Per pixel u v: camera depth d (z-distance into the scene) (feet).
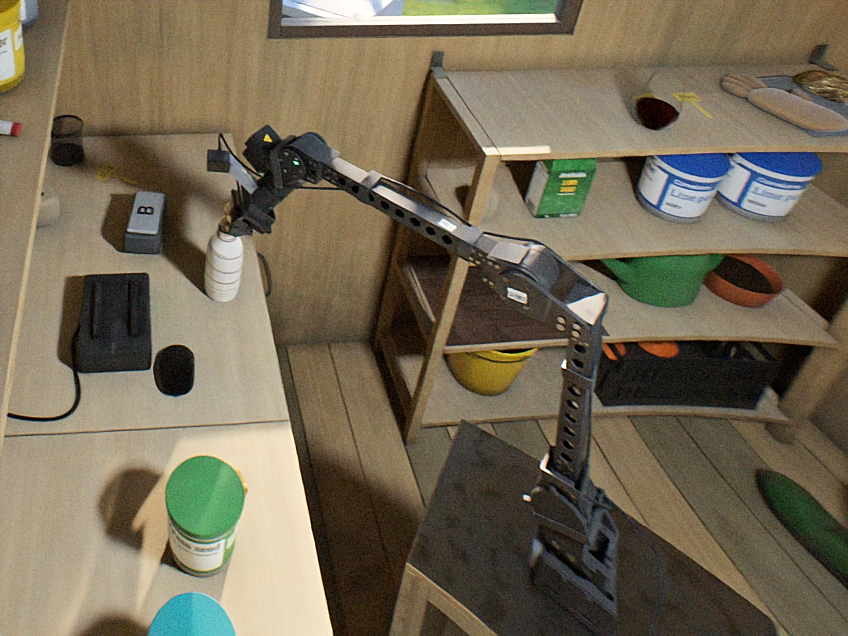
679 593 3.955
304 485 6.546
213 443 3.931
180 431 3.986
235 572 3.387
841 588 6.410
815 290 7.168
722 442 7.108
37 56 3.614
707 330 6.497
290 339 7.812
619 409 6.929
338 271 7.378
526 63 6.342
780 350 7.554
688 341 7.606
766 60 6.544
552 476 3.642
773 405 7.130
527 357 6.582
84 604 3.269
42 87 3.375
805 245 6.023
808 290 7.225
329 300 7.570
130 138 6.244
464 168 6.746
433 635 5.238
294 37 6.068
